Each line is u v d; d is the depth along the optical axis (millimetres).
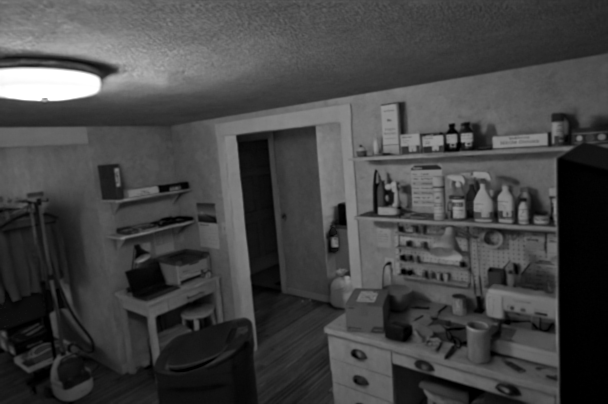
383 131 2432
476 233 2248
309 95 2434
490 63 1814
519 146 1895
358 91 2432
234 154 3539
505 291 1825
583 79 1872
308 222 4802
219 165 3544
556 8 1051
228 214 3536
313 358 3546
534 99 2004
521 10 1044
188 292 3472
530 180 2066
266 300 5001
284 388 3137
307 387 3126
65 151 3600
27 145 2960
